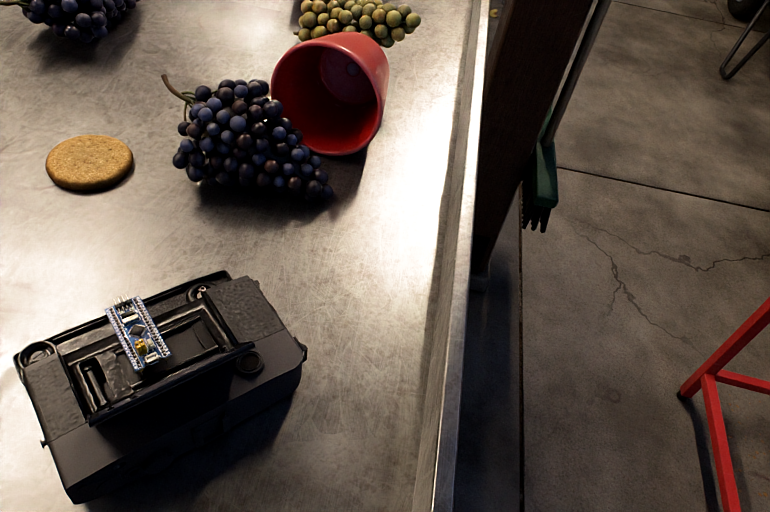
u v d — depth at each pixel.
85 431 0.328
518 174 1.354
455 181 0.531
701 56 2.851
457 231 0.431
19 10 0.674
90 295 0.431
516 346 1.537
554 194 1.248
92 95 0.588
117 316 0.372
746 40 3.052
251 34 0.709
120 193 0.503
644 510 1.289
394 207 0.539
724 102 2.574
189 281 0.444
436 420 0.335
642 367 1.548
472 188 0.464
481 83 0.572
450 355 0.356
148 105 0.589
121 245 0.466
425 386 0.419
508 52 1.149
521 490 1.287
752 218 2.045
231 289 0.407
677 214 2.002
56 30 0.609
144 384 0.357
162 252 0.467
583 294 1.694
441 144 0.614
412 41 0.753
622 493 1.308
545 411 1.420
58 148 0.515
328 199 0.534
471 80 0.589
